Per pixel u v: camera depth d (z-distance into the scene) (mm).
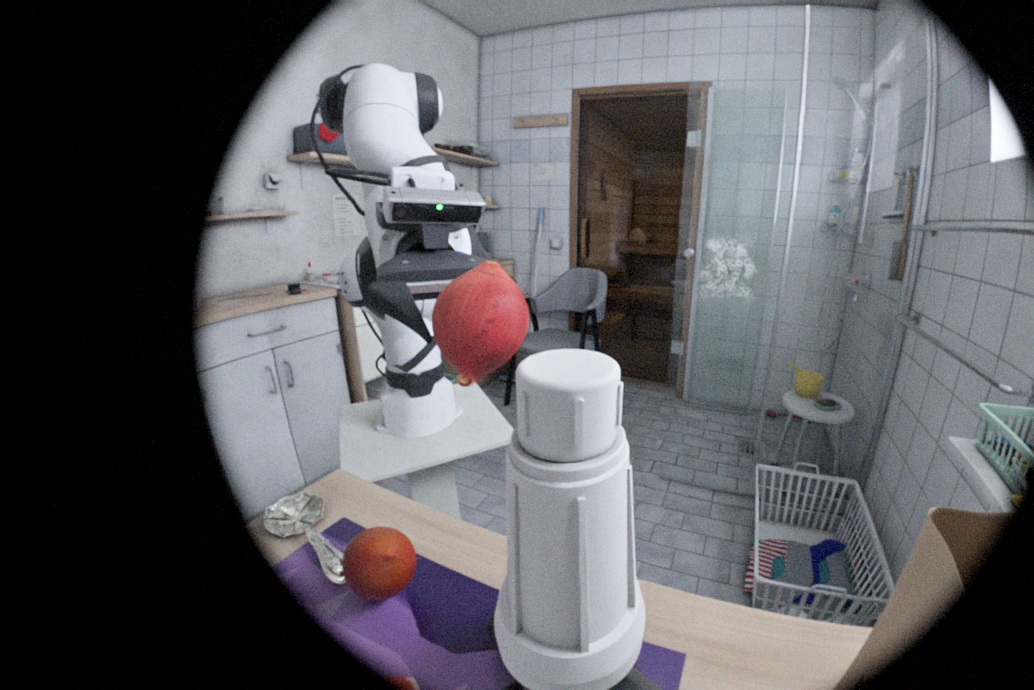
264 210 1372
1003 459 517
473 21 2194
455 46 2238
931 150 1133
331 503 362
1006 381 698
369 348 1552
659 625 270
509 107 2484
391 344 719
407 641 235
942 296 1039
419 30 1948
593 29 2203
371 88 489
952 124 998
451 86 2279
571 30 2243
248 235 1322
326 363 1446
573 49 2270
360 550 242
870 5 1696
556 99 2375
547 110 2410
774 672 231
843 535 1311
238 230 1275
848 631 257
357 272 476
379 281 313
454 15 2100
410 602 268
